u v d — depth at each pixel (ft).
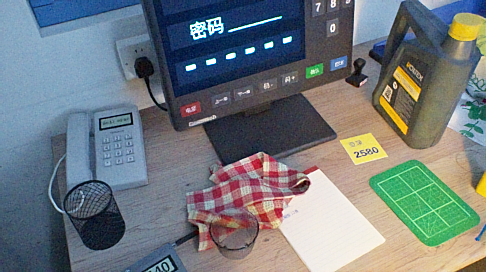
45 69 2.928
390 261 2.411
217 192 2.746
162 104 3.488
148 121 3.351
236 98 2.830
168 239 2.588
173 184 2.889
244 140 3.063
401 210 2.635
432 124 2.797
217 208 2.684
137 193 2.851
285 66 2.858
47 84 3.005
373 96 3.277
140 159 2.937
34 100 3.046
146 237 2.606
